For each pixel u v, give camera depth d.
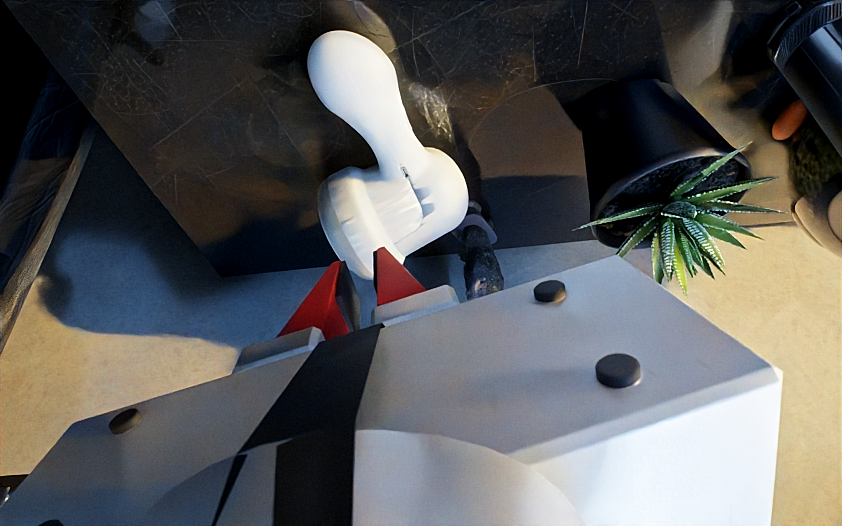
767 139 0.333
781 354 0.395
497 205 0.372
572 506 0.059
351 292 0.168
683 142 0.232
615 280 0.088
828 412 0.370
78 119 0.300
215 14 0.214
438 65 0.253
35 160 0.292
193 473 0.072
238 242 0.378
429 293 0.112
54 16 0.204
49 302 0.431
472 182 0.344
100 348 0.408
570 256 0.445
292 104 0.265
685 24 0.244
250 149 0.292
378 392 0.077
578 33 0.243
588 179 0.282
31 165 0.290
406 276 0.139
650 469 0.060
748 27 0.248
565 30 0.241
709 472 0.062
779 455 0.355
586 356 0.070
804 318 0.410
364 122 0.243
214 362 0.401
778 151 0.346
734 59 0.267
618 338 0.072
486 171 0.335
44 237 0.257
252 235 0.372
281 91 0.257
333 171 0.318
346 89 0.223
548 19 0.235
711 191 0.241
